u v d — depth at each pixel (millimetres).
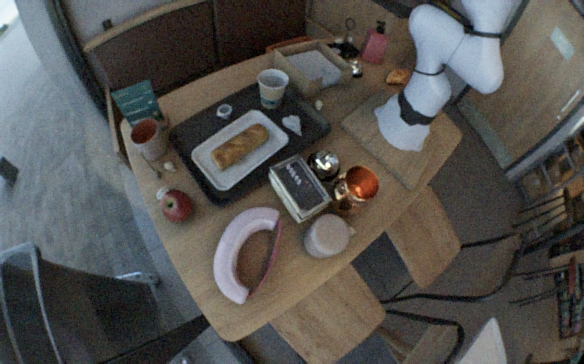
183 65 965
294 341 605
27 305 240
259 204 512
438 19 306
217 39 974
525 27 728
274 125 587
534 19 580
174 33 806
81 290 392
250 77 690
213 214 490
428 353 359
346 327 636
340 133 623
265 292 428
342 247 407
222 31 945
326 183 551
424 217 845
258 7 937
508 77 1192
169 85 1001
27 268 299
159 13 667
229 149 516
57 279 311
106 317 441
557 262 1016
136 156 530
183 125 571
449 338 343
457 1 1224
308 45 721
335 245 406
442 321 419
